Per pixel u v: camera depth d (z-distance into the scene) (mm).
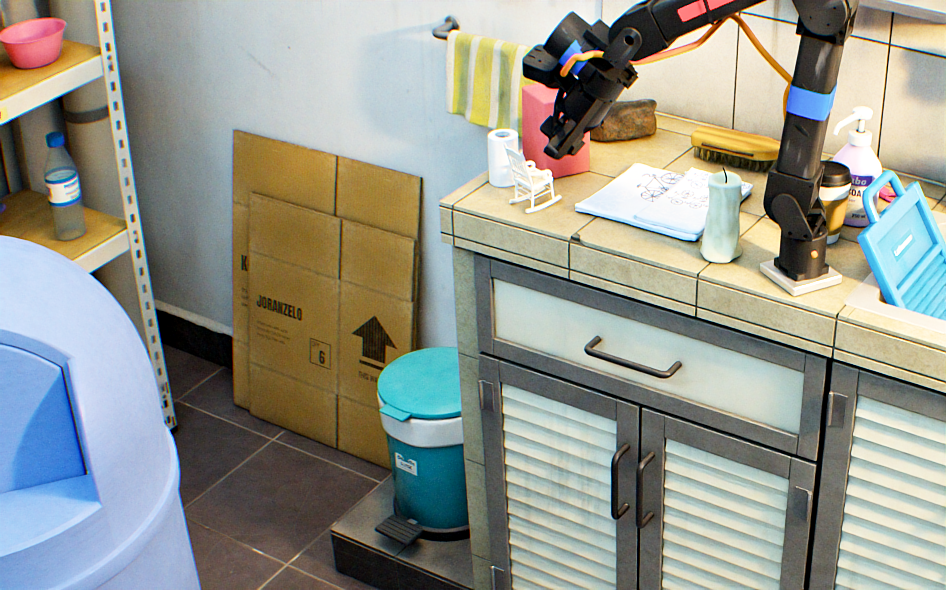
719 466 2052
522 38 2370
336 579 2617
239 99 2738
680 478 2101
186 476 2836
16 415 1427
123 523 1509
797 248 1838
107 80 2467
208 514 2742
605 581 2289
